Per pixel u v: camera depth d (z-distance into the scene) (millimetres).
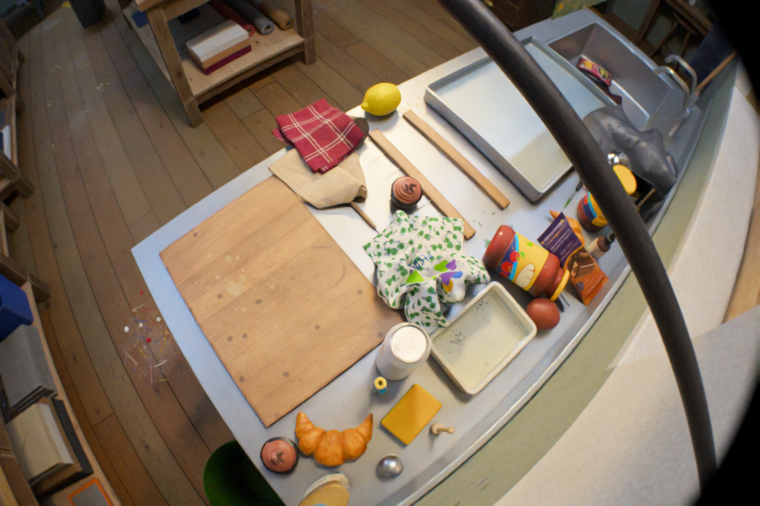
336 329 685
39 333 1337
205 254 747
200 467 1331
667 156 797
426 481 512
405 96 939
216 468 1097
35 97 2334
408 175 828
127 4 2399
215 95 2158
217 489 1060
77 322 1579
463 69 933
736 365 148
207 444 1375
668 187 743
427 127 880
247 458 1352
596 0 240
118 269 1697
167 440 1373
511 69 73
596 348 490
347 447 570
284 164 822
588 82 940
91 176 1941
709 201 468
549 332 686
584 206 755
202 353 681
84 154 2016
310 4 1860
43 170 1986
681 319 65
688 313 387
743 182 492
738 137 553
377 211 801
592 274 680
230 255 746
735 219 452
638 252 68
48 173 1973
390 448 609
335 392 653
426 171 842
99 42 2563
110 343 1543
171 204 1843
